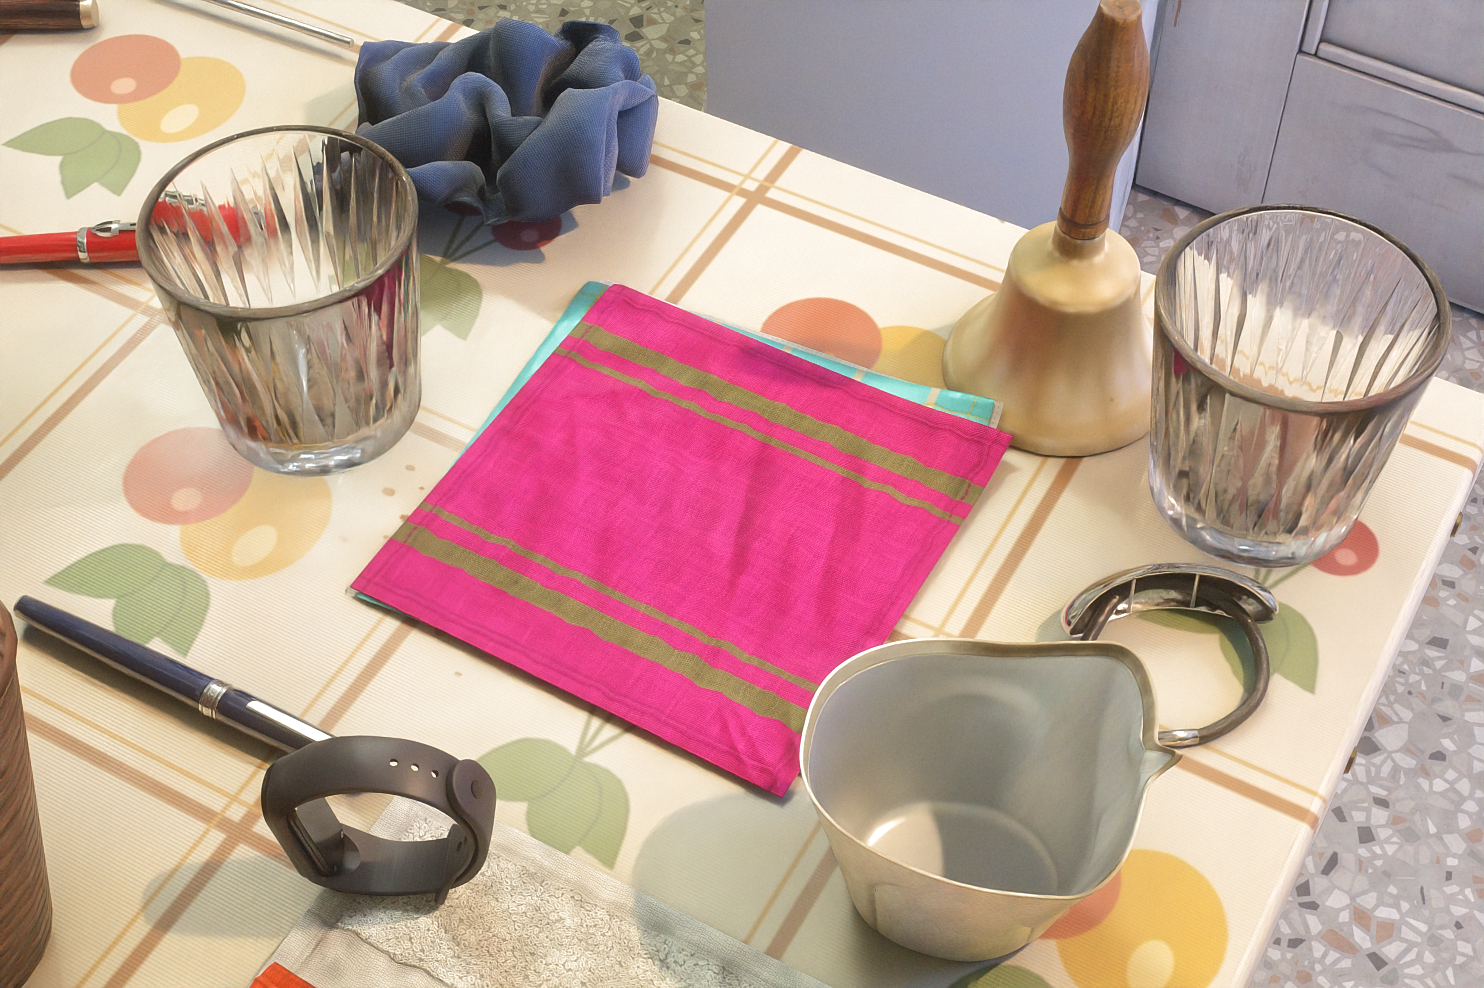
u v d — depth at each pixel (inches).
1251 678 26.89
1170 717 26.53
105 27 35.38
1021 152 69.02
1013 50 66.11
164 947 24.65
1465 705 62.06
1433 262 71.21
